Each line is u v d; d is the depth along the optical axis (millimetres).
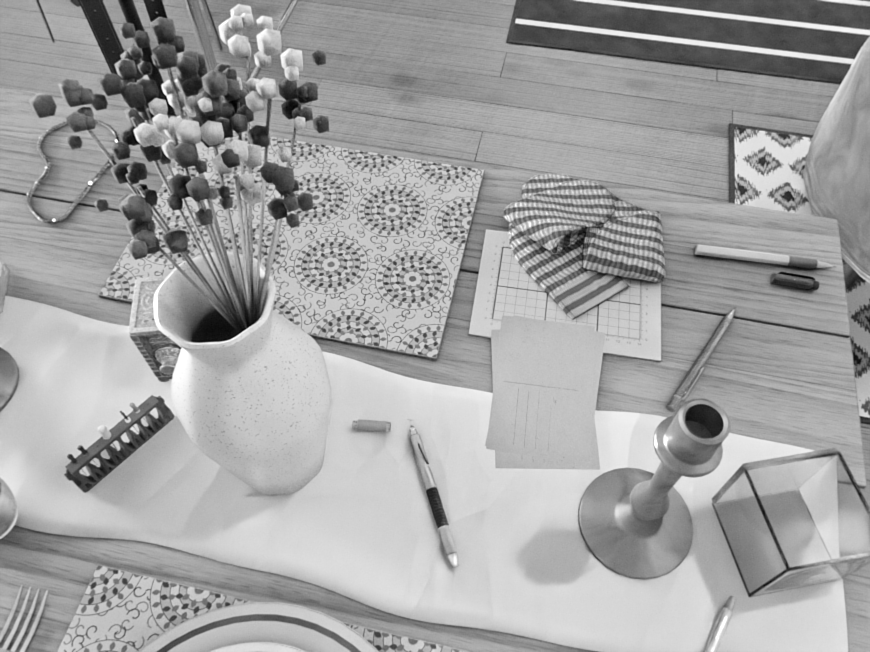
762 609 557
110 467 616
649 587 566
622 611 556
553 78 2044
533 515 598
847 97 1265
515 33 2148
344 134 1919
